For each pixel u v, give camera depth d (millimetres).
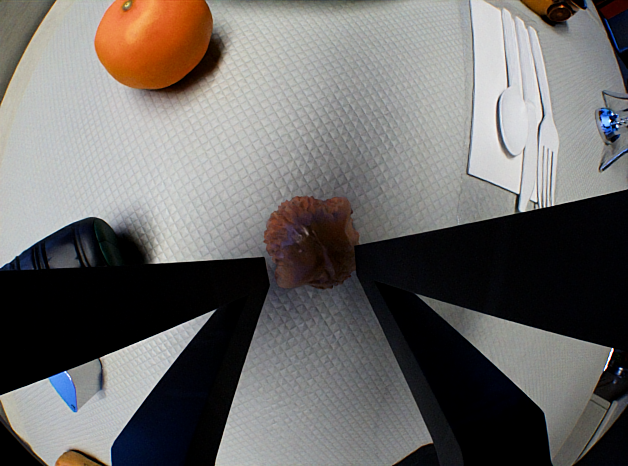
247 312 60
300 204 88
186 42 79
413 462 130
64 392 84
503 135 119
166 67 83
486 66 122
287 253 85
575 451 287
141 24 61
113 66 71
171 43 74
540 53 124
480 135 124
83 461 101
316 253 84
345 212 89
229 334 51
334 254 86
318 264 84
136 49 67
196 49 87
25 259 58
